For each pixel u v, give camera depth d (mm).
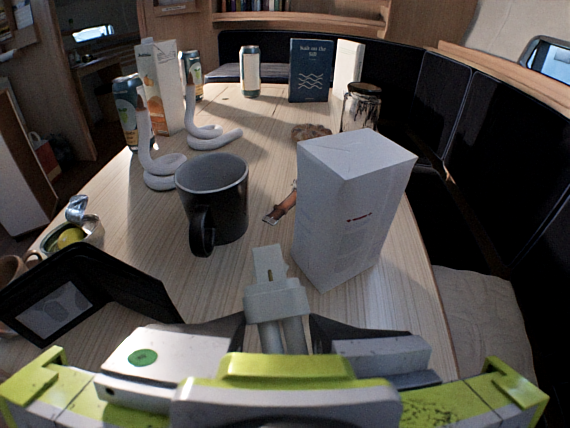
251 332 253
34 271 181
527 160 576
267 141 565
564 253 437
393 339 93
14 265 225
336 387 54
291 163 498
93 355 210
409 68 1262
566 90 397
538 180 537
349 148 225
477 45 1029
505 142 672
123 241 331
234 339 98
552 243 480
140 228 352
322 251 249
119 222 358
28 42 1153
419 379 80
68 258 207
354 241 242
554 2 563
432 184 1022
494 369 84
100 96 2344
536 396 58
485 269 696
